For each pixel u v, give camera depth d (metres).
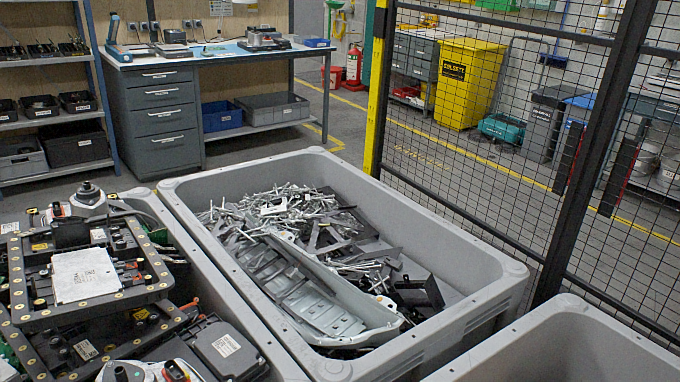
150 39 3.635
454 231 1.638
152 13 3.703
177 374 0.986
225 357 1.069
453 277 1.684
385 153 4.293
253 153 4.133
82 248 1.296
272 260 1.572
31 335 1.168
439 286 1.669
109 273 1.159
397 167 4.027
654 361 1.172
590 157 1.340
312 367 1.074
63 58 3.070
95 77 3.641
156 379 0.958
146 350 1.186
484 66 4.622
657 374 1.173
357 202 2.054
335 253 1.961
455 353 1.337
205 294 1.387
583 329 1.305
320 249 1.767
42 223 1.494
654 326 1.276
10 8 3.159
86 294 1.068
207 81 4.204
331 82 6.060
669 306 2.560
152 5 3.680
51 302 1.101
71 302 1.039
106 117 3.376
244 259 1.697
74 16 3.398
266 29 4.085
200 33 3.995
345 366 1.069
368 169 2.226
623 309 1.339
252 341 1.158
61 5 3.324
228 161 3.954
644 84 3.540
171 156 3.529
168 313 1.189
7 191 3.303
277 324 1.190
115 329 1.118
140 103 3.235
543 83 4.607
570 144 1.391
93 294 1.070
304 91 5.998
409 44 5.128
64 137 3.334
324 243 1.913
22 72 3.343
